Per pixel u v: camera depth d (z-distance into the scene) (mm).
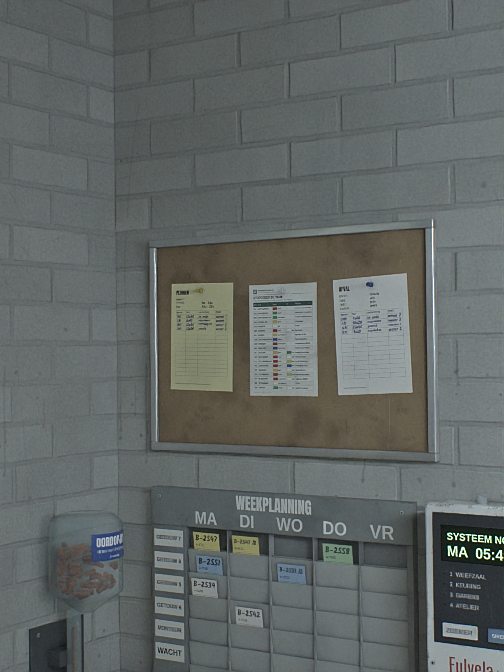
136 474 2421
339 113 2171
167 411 2367
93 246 2397
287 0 2233
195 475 2341
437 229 2064
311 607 2183
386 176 2118
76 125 2360
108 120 2444
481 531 1919
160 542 2361
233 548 2271
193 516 2318
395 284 2095
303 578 2186
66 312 2325
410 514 2066
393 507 2084
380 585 2106
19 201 2221
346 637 2143
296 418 2204
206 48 2333
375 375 2116
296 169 2220
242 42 2287
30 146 2249
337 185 2172
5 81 2196
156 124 2399
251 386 2258
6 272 2189
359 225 2129
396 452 2086
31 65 2255
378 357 2113
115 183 2456
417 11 2087
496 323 2004
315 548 2179
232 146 2298
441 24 2062
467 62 2036
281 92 2238
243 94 2285
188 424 2339
